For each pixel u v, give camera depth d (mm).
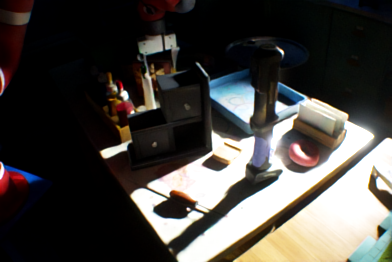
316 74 2413
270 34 2658
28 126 2543
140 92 1141
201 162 839
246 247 1217
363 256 539
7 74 612
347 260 543
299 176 774
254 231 662
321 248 578
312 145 831
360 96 2131
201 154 866
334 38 2121
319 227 620
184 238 646
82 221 1694
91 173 1858
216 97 1108
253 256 579
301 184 751
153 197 747
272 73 597
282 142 889
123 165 847
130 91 1193
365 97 2097
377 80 1959
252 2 2668
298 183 755
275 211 690
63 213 1744
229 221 677
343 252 564
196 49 1455
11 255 798
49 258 873
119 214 1730
